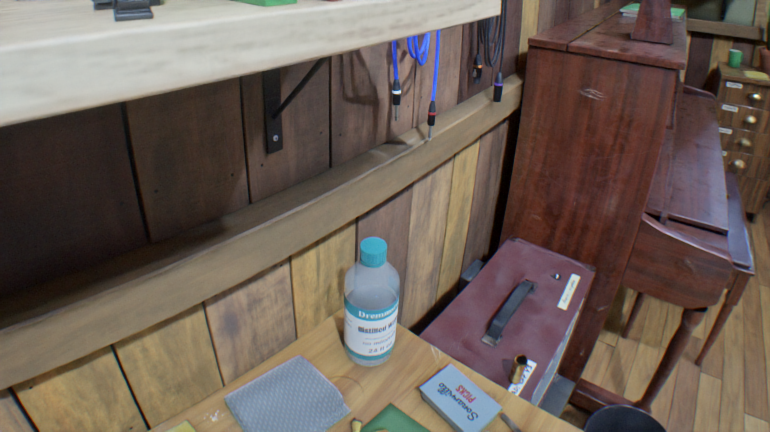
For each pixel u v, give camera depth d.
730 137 1.756
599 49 0.868
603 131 0.880
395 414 0.406
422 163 0.716
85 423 0.338
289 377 0.446
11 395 0.281
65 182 0.337
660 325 1.200
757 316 1.099
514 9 1.049
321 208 0.539
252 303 0.524
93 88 0.140
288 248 0.502
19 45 0.119
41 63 0.125
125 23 0.160
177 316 0.434
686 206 0.884
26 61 0.121
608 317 1.300
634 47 0.876
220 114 0.462
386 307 0.465
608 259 0.873
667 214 0.811
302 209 0.513
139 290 0.353
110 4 0.199
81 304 0.308
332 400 0.416
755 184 1.649
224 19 0.181
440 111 0.828
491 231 1.199
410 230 0.818
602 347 1.164
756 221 1.668
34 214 0.314
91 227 0.357
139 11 0.169
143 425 0.396
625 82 0.837
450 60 0.829
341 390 0.444
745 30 1.914
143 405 0.397
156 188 0.409
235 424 0.382
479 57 0.850
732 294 0.921
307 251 0.597
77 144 0.345
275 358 0.493
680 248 0.744
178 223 0.431
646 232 0.805
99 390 0.355
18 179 0.304
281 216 0.489
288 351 0.508
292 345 0.519
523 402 0.406
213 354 0.478
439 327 0.688
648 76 0.798
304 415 0.400
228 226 0.459
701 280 0.703
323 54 0.227
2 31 0.137
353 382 0.458
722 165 1.054
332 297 0.658
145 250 0.398
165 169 0.416
